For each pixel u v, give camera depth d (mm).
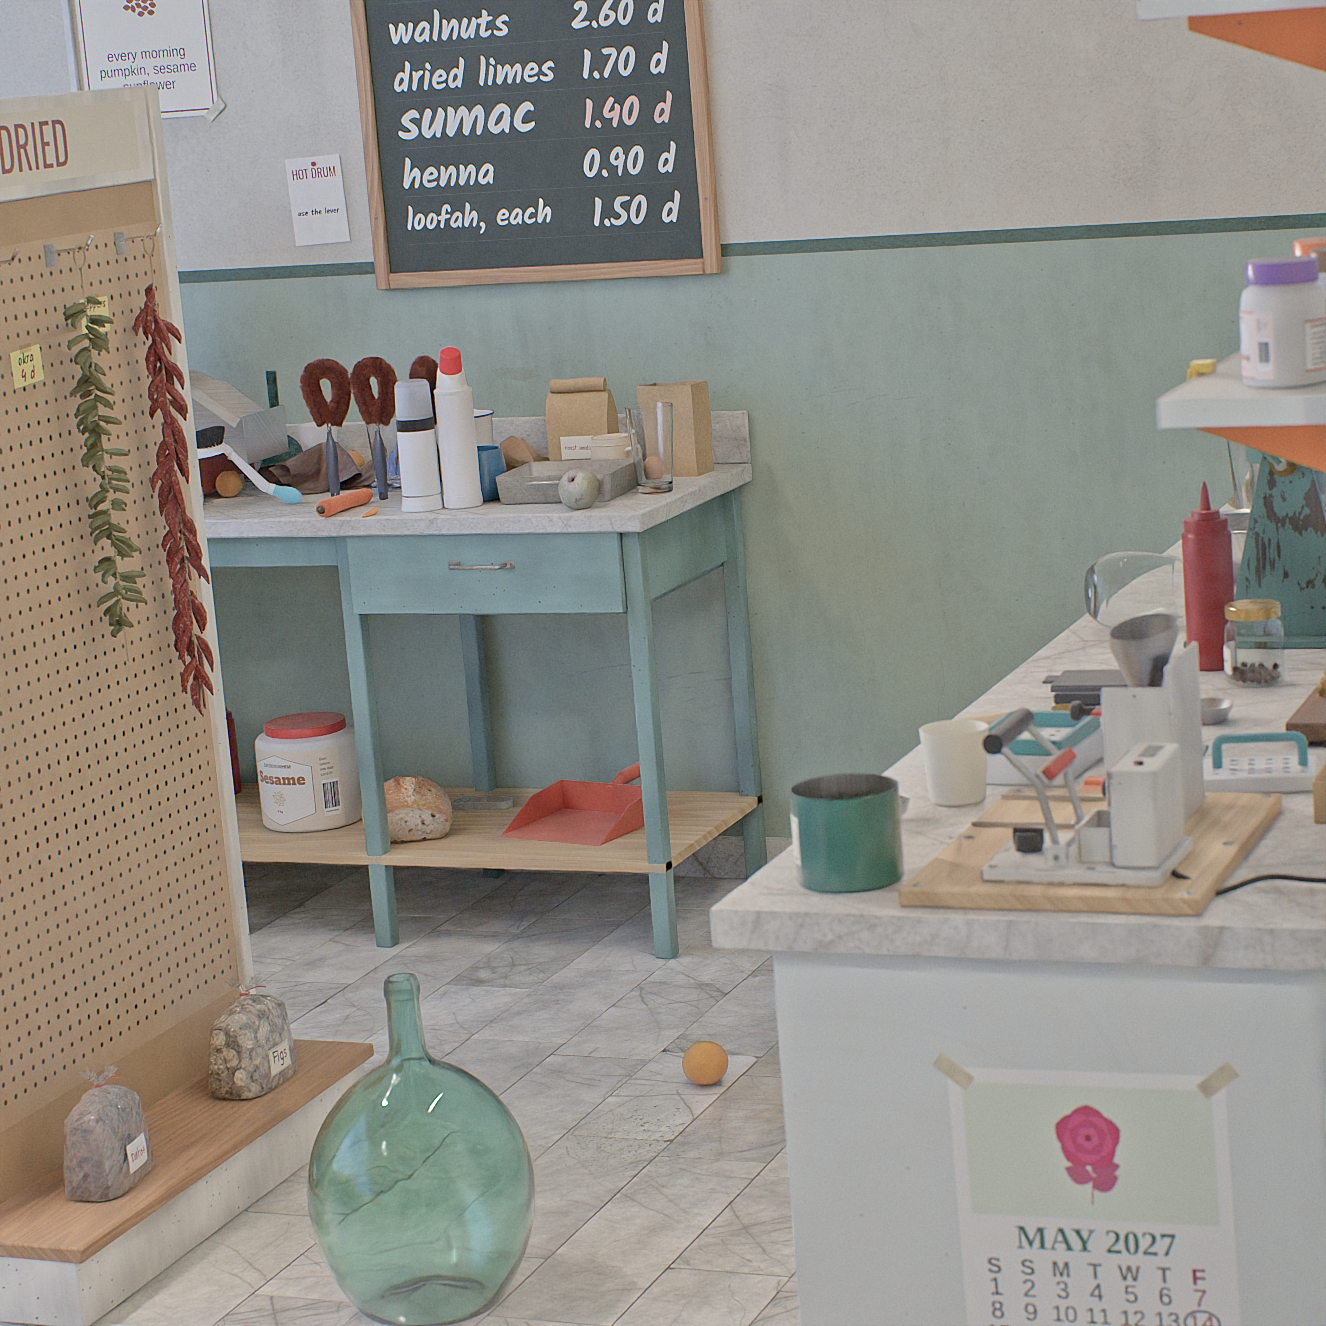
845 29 5841
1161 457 5791
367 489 5949
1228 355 5707
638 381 6141
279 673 6576
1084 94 5703
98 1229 4326
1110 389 5800
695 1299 4242
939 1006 2736
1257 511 3659
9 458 4465
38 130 4519
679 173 6005
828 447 6025
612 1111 4999
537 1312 4241
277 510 5958
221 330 6455
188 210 6425
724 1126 4891
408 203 6226
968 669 6016
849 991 2765
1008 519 5924
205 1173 4559
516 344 6219
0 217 4444
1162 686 2935
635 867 5766
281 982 5831
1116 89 5680
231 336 6450
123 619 4617
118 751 4729
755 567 6132
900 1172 2784
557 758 6379
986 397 5890
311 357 6392
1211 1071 2657
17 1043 4487
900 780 3186
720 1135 4854
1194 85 5627
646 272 6062
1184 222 5684
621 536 5638
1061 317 5805
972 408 5904
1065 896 2683
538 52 6059
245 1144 4664
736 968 5695
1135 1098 2687
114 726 4718
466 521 5711
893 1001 2751
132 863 4765
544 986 5679
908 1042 2754
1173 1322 2717
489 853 5907
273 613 6551
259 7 6271
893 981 2747
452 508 5792
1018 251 5809
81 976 4638
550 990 5653
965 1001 2726
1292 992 2617
